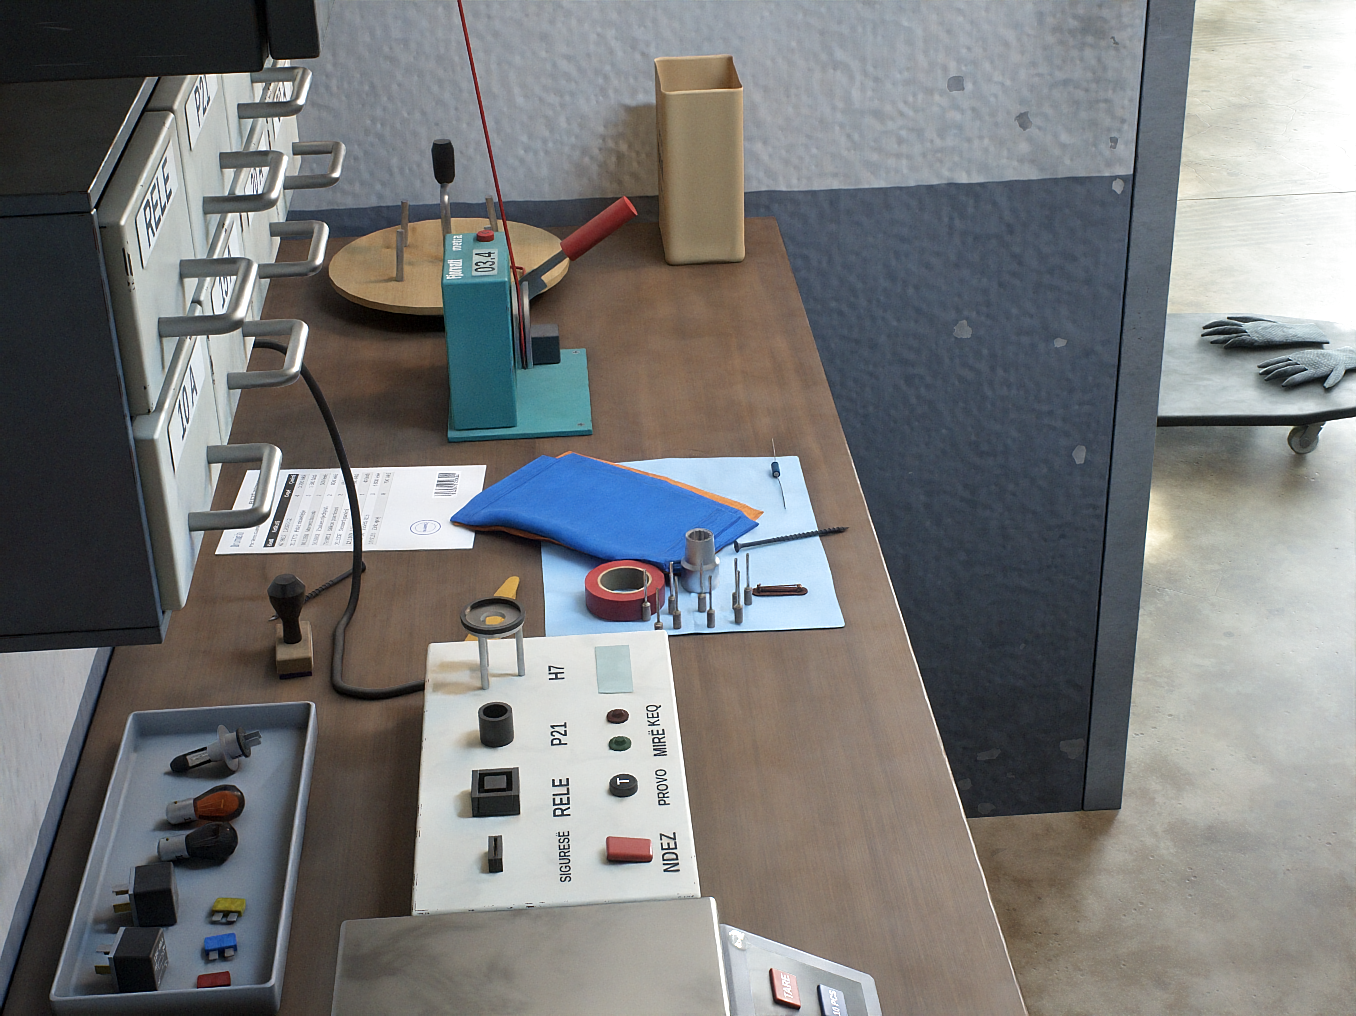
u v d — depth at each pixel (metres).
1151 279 2.481
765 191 2.399
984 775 2.806
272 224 1.138
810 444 1.874
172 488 0.817
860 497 1.784
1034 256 2.459
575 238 1.975
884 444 2.562
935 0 2.308
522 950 1.139
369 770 1.453
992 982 1.247
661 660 1.465
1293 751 2.953
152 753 1.473
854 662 1.558
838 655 1.567
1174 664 3.156
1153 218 2.444
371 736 1.490
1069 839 2.791
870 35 2.322
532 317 2.142
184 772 1.452
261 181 1.112
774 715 1.499
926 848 1.361
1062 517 2.627
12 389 0.769
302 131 2.329
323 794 1.430
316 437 1.912
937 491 2.598
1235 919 2.639
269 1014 1.233
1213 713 3.040
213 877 1.349
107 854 1.372
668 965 1.125
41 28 0.657
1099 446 2.583
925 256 2.450
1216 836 2.788
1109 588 2.678
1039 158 2.402
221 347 0.954
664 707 1.413
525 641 1.492
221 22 0.659
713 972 1.119
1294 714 3.033
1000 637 2.704
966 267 2.460
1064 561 2.657
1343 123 5.339
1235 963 2.567
